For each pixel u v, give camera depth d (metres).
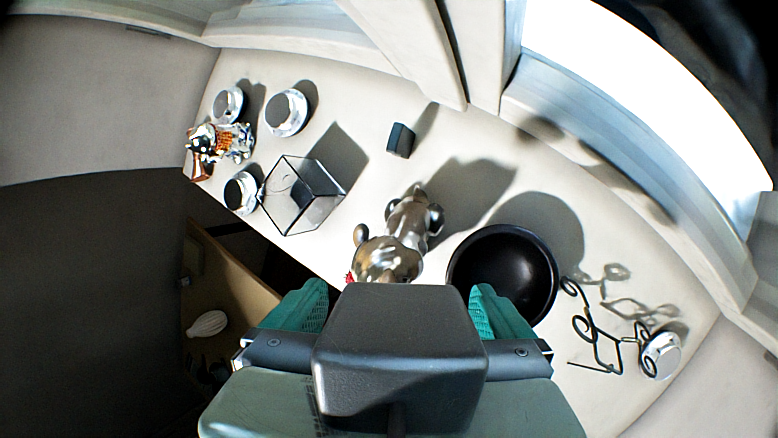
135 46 0.251
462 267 0.303
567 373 0.305
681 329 0.210
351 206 0.382
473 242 0.268
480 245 0.293
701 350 0.184
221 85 0.435
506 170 0.290
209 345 1.083
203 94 0.466
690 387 0.176
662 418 0.202
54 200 0.396
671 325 0.219
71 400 0.592
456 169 0.314
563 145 0.200
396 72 0.260
